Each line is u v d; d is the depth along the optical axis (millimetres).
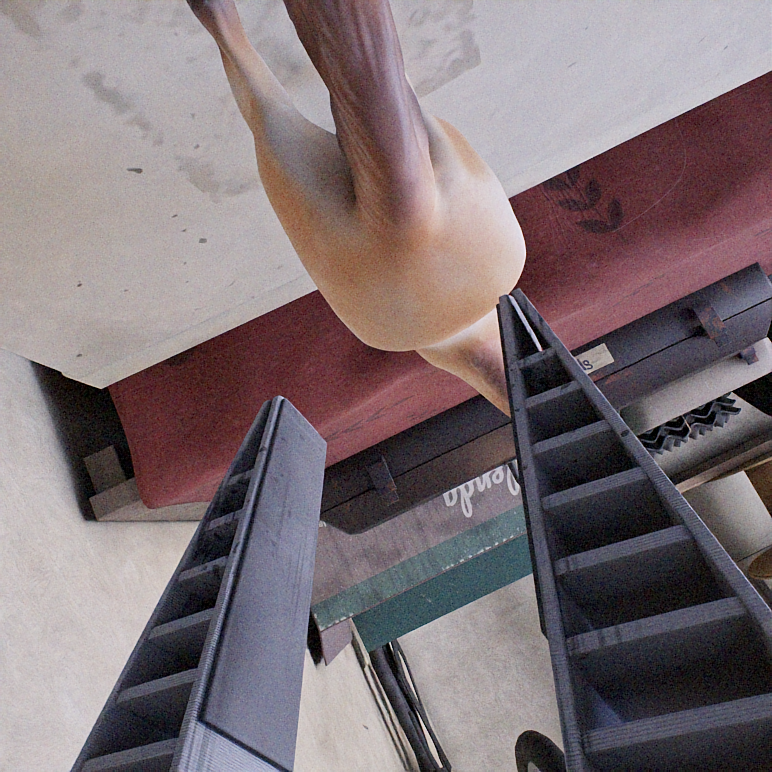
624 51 353
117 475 636
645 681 78
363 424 734
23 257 291
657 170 622
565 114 387
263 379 608
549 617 78
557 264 609
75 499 622
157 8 209
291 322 619
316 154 151
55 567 543
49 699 465
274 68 254
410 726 1395
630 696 80
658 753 67
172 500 630
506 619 1918
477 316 173
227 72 161
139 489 607
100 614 575
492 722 1870
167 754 94
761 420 1973
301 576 129
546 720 1861
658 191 618
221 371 616
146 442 617
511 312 127
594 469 99
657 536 79
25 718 435
